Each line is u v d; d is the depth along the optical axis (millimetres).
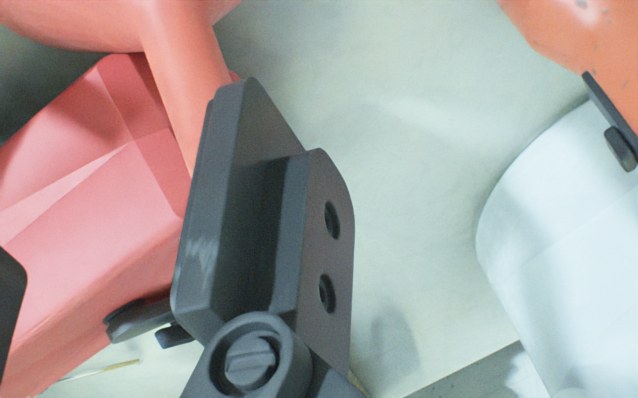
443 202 375
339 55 284
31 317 216
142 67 220
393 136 327
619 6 233
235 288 103
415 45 292
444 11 284
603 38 233
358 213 358
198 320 99
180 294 100
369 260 390
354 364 469
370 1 269
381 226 372
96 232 211
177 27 162
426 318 456
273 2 256
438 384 612
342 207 124
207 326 100
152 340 378
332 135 314
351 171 335
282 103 292
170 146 211
